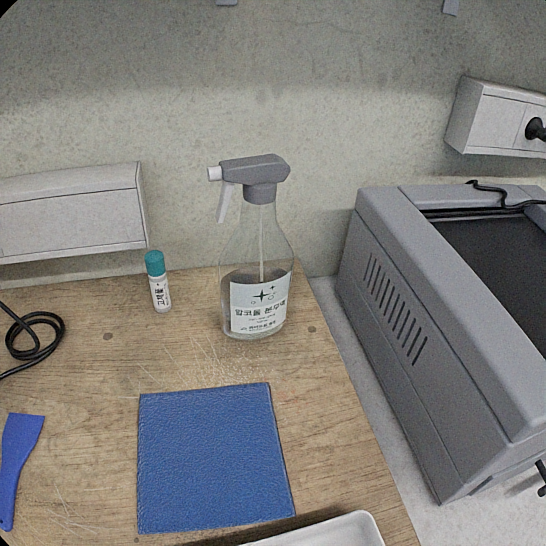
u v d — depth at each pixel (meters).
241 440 0.379
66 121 0.400
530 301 0.402
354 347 0.554
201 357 0.461
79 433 0.370
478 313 0.336
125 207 0.441
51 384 0.410
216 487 0.340
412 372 0.417
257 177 0.357
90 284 0.541
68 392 0.406
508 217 0.547
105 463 0.350
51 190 0.399
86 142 0.424
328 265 0.659
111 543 0.291
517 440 0.266
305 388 0.439
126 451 0.363
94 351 0.453
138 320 0.498
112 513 0.313
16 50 0.326
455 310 0.339
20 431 0.354
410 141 0.533
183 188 0.499
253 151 0.489
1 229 0.411
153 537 0.302
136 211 0.448
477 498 0.387
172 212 0.519
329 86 0.453
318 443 0.388
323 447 0.385
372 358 0.515
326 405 0.423
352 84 0.458
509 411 0.273
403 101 0.488
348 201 0.579
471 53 0.457
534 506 0.370
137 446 0.368
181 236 0.548
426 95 0.489
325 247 0.630
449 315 0.344
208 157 0.479
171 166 0.474
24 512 0.292
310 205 0.567
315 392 0.436
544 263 0.462
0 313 0.482
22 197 0.393
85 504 0.315
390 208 0.467
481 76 0.483
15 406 0.381
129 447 0.367
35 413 0.379
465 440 0.329
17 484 0.311
